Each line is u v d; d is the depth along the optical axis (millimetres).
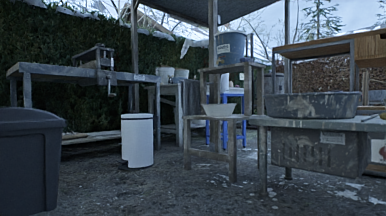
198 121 3322
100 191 1355
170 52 3750
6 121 971
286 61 3378
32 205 1065
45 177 1086
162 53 3634
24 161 1032
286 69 3382
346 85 5414
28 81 1674
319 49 1894
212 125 2125
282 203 1158
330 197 1224
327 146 1061
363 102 3020
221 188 1376
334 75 5561
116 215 1047
